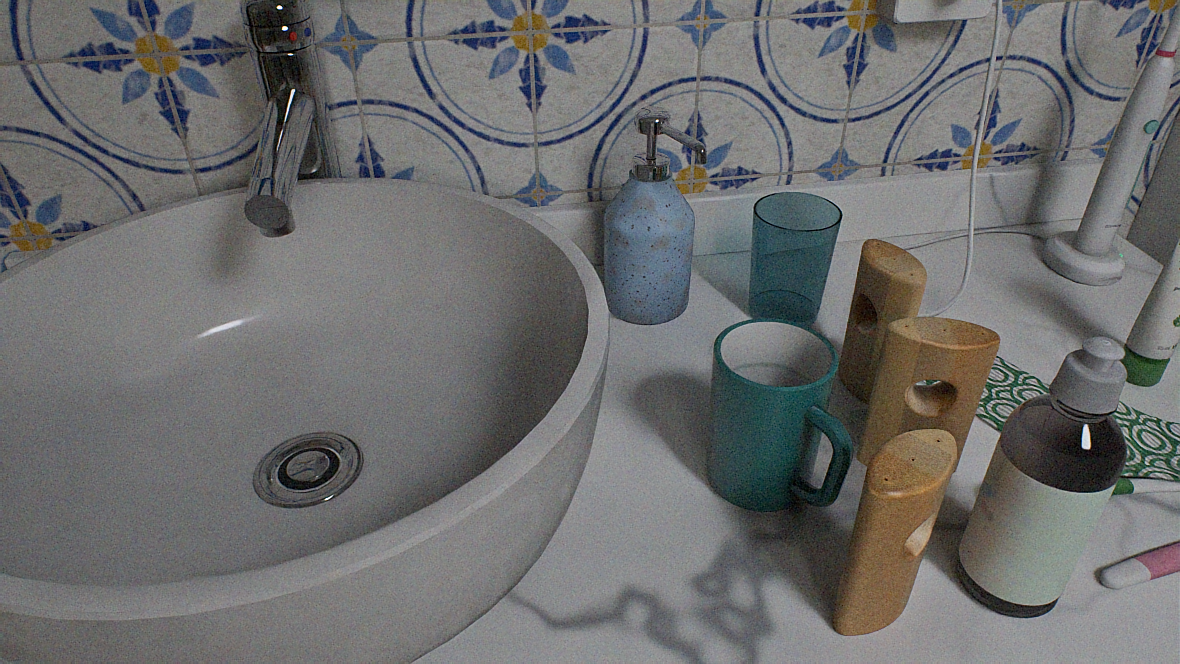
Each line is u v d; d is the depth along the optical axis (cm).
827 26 68.8
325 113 60.4
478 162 70.5
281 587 30.9
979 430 57.3
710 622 45.0
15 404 49.6
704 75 69.5
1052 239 75.3
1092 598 45.9
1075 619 44.8
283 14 55.0
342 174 69.1
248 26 55.6
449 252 60.7
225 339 61.1
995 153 78.6
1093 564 47.8
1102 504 40.0
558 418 38.4
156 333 58.3
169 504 49.5
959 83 73.8
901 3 65.2
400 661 38.3
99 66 61.4
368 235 61.9
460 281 61.1
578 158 71.8
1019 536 41.8
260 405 57.0
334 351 61.5
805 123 73.5
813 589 46.6
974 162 64.5
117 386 56.0
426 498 49.6
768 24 67.9
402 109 66.9
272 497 49.8
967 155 78.2
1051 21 71.9
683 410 59.5
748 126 72.8
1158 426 56.7
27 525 46.4
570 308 51.2
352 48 63.6
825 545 49.2
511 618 45.4
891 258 55.4
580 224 73.6
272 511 49.1
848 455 45.1
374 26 63.0
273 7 54.6
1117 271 71.4
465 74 66.1
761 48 69.0
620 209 64.3
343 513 48.8
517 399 55.9
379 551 32.2
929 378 48.7
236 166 67.3
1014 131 77.5
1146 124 65.5
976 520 44.4
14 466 48.2
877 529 39.3
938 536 49.7
